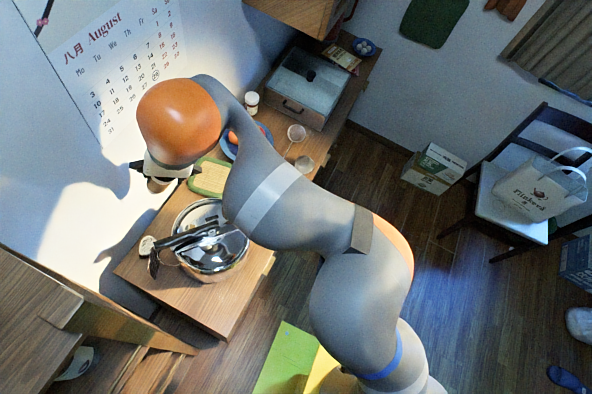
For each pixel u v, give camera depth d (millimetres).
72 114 622
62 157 650
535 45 1505
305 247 541
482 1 1541
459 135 2173
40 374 380
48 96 558
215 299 1058
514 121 1927
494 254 2293
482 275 2206
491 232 2368
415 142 2390
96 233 885
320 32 944
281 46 1578
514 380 1941
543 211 1822
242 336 1798
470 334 2017
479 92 1886
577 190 1614
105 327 455
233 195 496
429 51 1833
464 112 2027
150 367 991
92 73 613
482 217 1884
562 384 1936
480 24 1618
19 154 559
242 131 570
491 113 1953
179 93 493
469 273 2196
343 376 997
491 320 2079
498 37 1627
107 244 965
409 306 2029
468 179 2436
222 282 1085
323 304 466
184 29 816
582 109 1710
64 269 830
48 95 557
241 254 970
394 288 477
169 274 1068
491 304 2126
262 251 1153
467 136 2151
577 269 2178
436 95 2023
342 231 522
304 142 1388
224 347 1760
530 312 2148
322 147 1392
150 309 1643
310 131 1419
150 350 1010
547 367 2008
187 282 1067
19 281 417
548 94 1727
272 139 1331
